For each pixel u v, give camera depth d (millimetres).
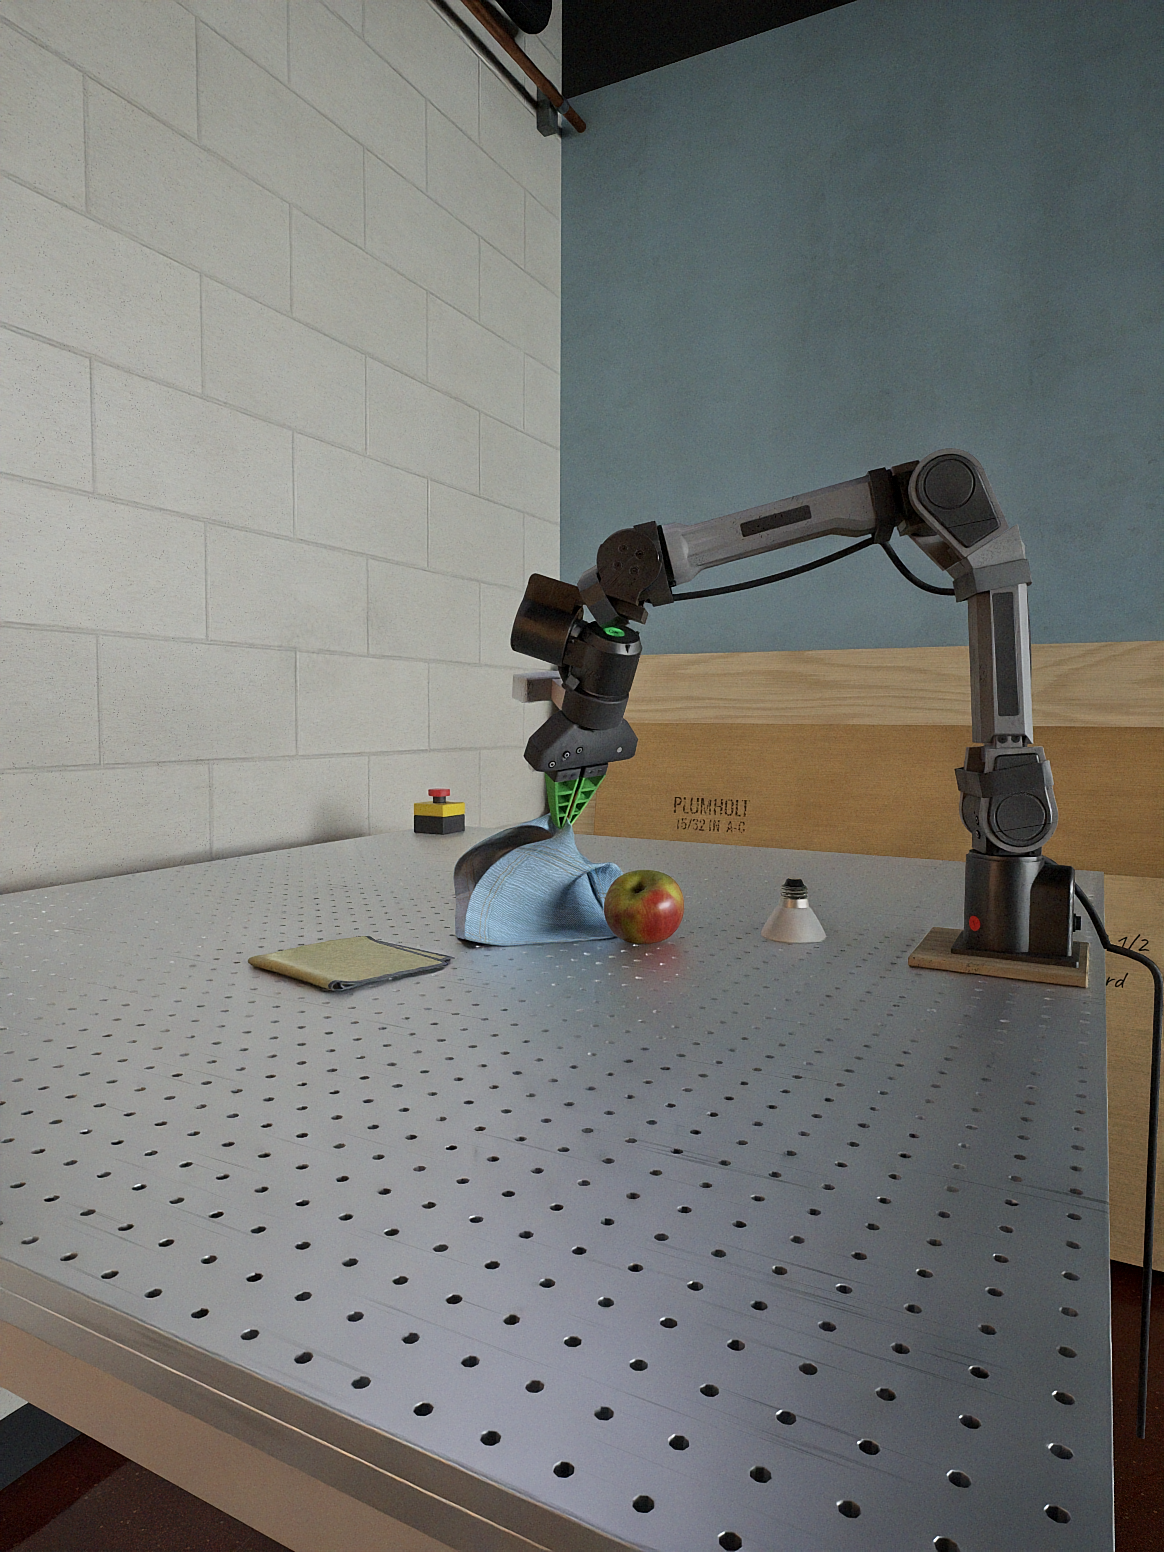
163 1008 705
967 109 2128
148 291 1509
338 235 1872
